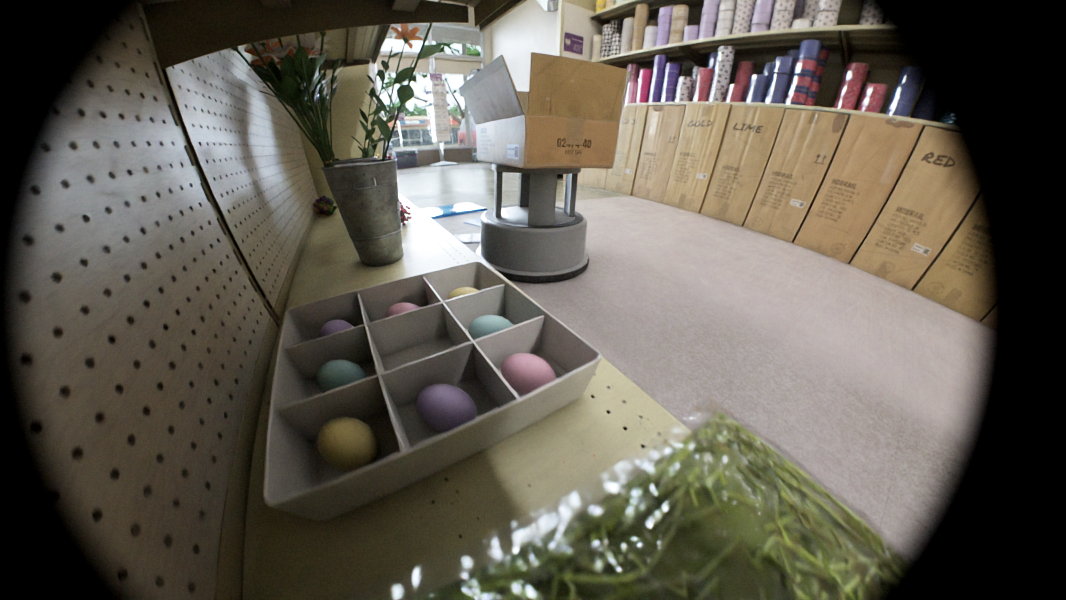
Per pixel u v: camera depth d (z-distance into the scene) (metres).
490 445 0.243
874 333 0.579
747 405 0.427
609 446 0.243
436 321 0.359
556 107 0.532
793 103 1.195
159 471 0.120
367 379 0.237
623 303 0.727
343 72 1.042
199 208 0.249
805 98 1.150
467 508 0.199
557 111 0.539
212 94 0.298
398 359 0.342
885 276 0.908
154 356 0.149
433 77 3.996
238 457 0.202
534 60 0.456
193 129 0.247
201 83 0.266
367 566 0.158
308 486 0.194
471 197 1.990
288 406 0.207
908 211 0.762
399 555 0.167
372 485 0.180
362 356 0.327
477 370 0.303
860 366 0.478
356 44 0.836
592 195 2.108
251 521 0.172
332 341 0.295
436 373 0.279
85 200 0.109
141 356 0.137
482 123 0.767
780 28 1.057
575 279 0.846
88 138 0.109
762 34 1.140
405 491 0.209
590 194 2.146
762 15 1.090
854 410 0.384
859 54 0.961
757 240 1.273
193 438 0.160
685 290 0.790
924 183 0.678
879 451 0.307
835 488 0.279
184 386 0.171
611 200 1.956
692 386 0.475
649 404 0.282
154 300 0.162
